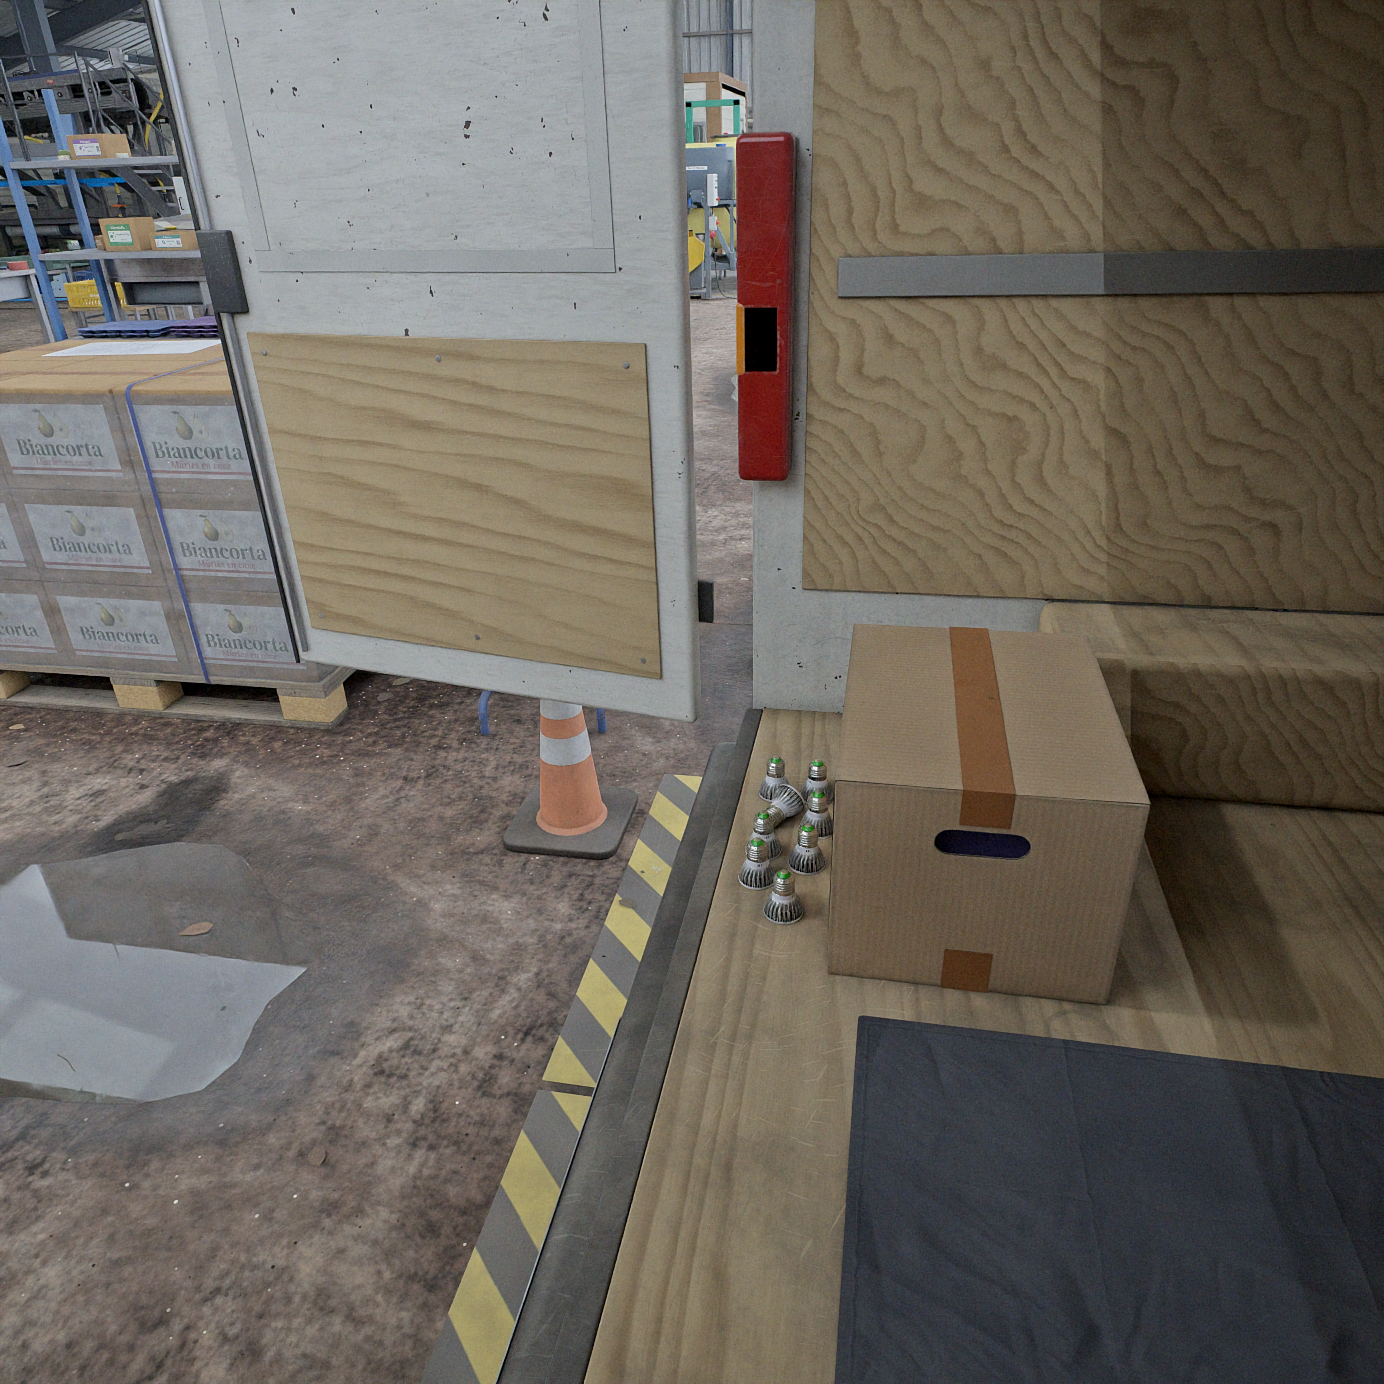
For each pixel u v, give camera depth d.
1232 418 1.350
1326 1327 0.777
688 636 1.578
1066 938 1.049
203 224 1.562
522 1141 1.595
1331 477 1.360
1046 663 1.235
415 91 1.351
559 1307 0.901
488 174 1.365
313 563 1.785
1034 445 1.415
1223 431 1.360
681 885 1.426
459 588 1.691
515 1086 1.693
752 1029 1.066
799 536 1.550
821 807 1.352
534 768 2.597
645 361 1.397
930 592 1.543
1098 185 1.258
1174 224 1.261
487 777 2.565
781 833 1.377
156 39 1.457
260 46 1.401
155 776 2.619
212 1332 1.345
